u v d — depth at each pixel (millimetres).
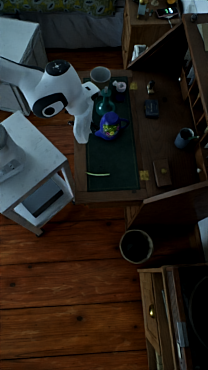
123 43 2134
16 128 1202
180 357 823
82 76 1317
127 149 1166
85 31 2215
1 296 1629
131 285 1662
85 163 1139
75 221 1809
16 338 1547
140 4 1582
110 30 2238
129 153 1159
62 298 1629
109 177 1115
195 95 1185
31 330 1563
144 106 1237
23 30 1895
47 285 1656
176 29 1132
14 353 1519
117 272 1690
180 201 1057
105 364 1505
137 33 1727
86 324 1579
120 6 2066
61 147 2021
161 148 1171
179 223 1593
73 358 1514
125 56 2072
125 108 1247
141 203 1136
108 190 1094
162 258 1725
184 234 1785
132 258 1715
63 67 680
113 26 2194
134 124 1215
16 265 1698
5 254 1722
